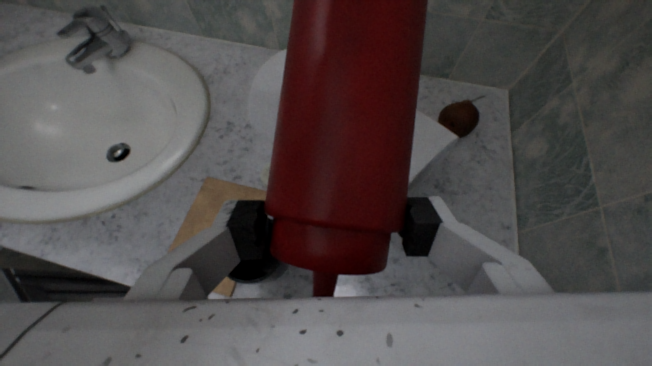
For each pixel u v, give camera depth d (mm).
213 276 79
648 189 236
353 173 69
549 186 355
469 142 468
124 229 403
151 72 540
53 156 592
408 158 82
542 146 388
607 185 275
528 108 444
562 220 321
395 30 74
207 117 495
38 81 584
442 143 324
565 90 368
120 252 387
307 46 77
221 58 572
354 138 70
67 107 624
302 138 73
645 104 256
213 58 572
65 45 578
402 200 79
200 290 67
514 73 488
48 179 537
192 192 430
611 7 323
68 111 627
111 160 617
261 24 534
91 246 392
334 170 69
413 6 78
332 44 73
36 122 600
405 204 83
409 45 78
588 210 290
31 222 405
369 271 76
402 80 76
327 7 74
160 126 618
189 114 488
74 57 484
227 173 445
